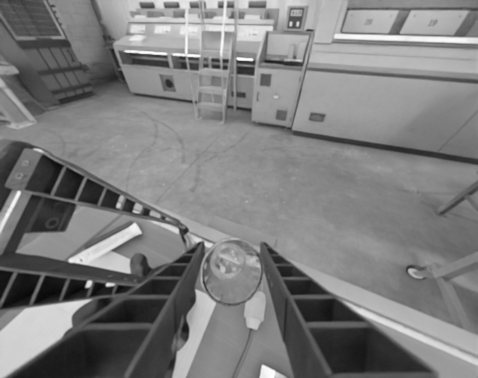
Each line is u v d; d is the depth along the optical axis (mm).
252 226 1402
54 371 51
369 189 1774
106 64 4896
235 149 2315
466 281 1122
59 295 126
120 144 2344
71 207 208
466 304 1025
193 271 108
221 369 264
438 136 2062
